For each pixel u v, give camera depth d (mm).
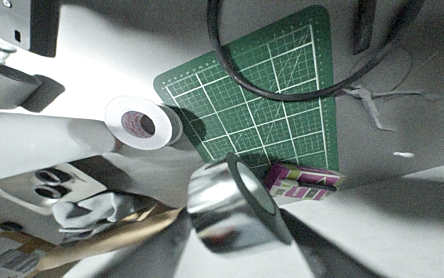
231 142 153
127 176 195
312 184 137
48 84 131
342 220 155
